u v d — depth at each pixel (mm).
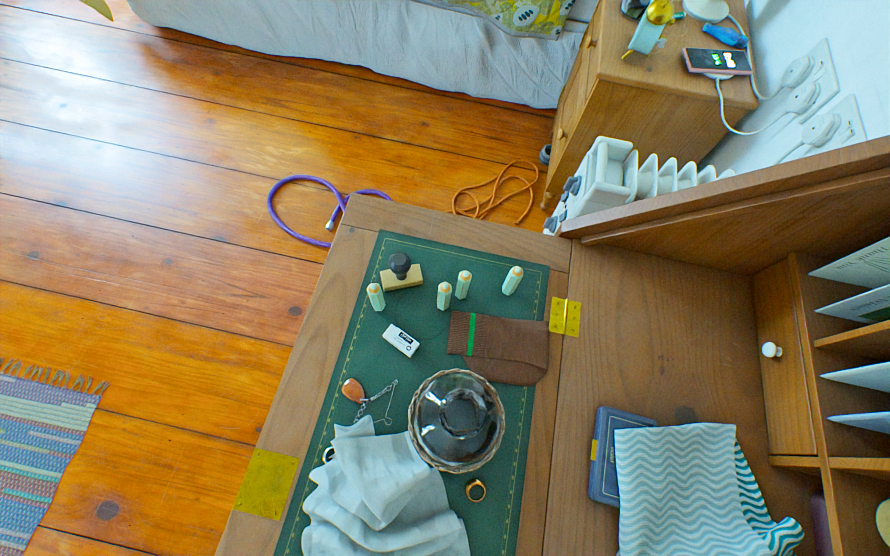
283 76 1699
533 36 1394
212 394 1179
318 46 1657
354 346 503
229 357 1224
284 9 1553
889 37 670
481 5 1345
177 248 1357
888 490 400
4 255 1311
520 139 1636
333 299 527
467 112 1678
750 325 546
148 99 1606
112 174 1457
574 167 1239
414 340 498
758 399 506
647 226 511
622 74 931
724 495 456
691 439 472
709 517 445
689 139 1056
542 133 1656
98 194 1421
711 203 460
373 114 1644
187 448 1119
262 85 1671
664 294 557
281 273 1343
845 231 455
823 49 793
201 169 1489
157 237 1369
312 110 1633
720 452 472
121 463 1095
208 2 1573
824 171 388
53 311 1249
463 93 1720
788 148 841
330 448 447
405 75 1686
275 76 1696
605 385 502
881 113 655
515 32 1372
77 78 1628
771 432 482
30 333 1218
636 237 551
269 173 1499
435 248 565
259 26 1618
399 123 1633
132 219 1390
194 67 1689
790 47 902
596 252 578
